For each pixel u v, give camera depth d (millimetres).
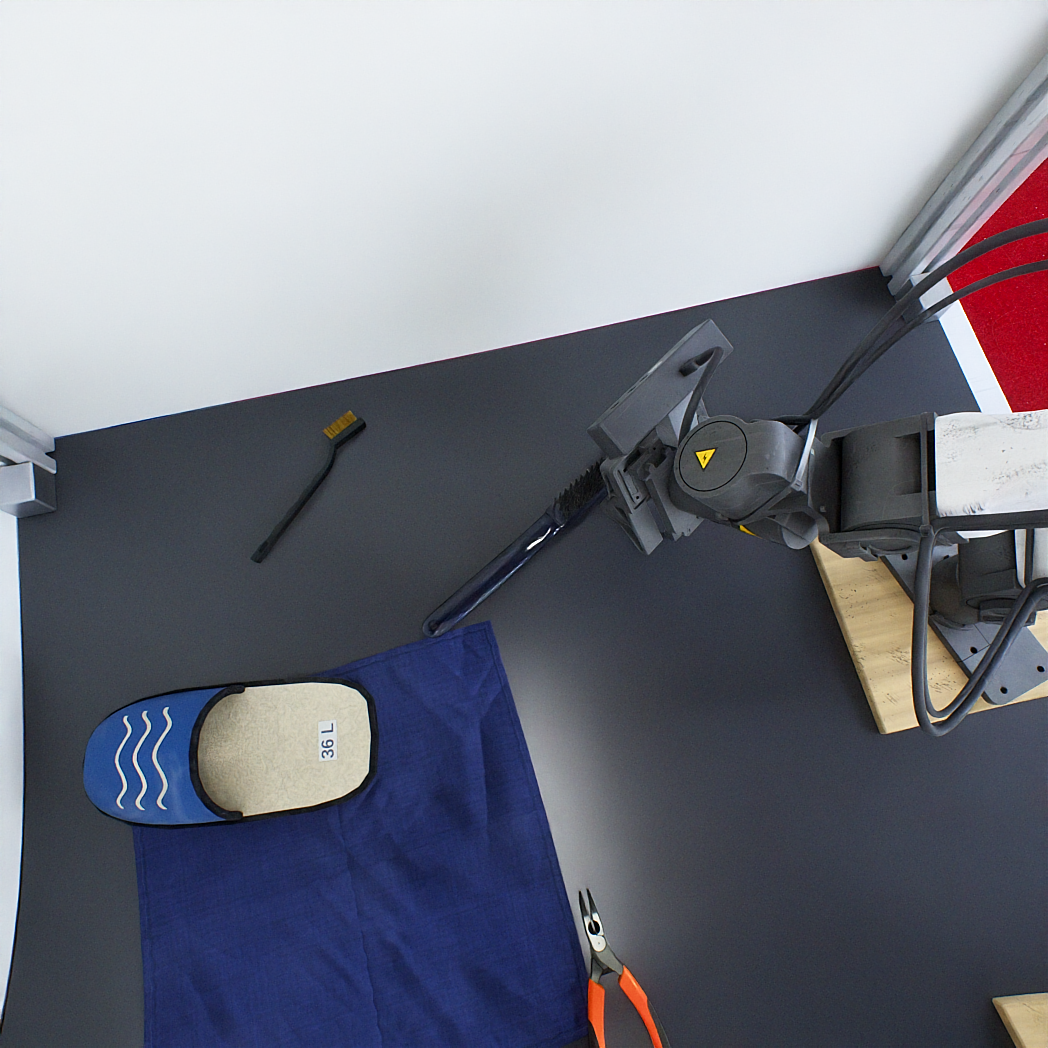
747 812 652
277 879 633
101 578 710
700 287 769
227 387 737
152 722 614
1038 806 656
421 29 433
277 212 537
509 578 712
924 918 630
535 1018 605
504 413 764
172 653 690
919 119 612
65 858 640
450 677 683
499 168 547
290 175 509
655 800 654
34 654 689
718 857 641
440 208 571
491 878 634
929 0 513
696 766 663
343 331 692
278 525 716
